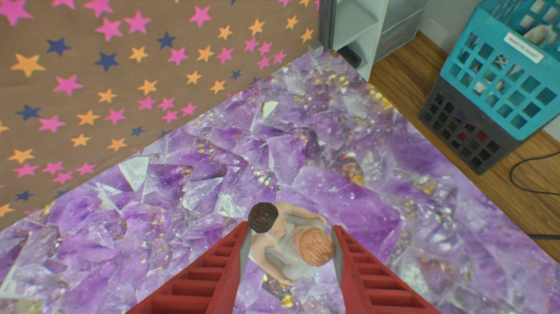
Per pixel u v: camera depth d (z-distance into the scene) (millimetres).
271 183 484
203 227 464
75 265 455
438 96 1430
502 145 1077
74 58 354
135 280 440
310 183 480
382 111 522
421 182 468
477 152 1191
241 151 510
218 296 100
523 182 1244
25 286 448
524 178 1250
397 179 472
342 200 465
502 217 440
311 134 514
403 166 480
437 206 452
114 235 469
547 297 397
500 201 1220
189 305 97
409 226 443
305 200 469
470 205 449
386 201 460
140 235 466
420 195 460
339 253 139
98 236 470
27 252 468
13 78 334
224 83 519
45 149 420
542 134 1320
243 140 518
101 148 474
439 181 467
